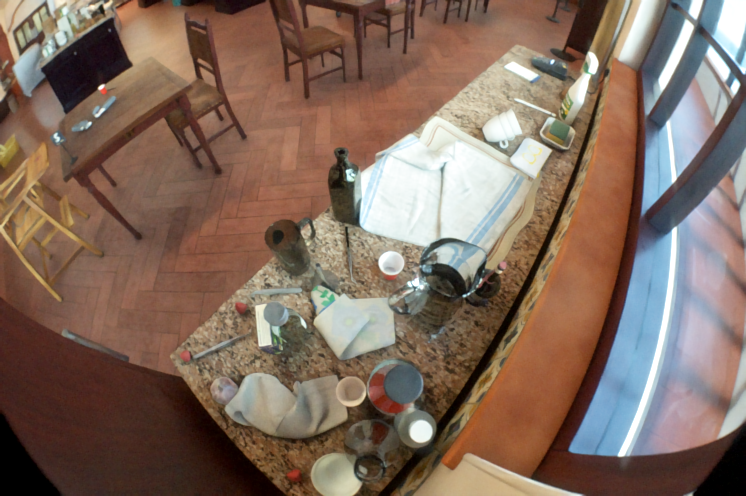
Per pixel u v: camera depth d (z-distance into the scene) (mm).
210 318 573
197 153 2166
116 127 1241
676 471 75
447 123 961
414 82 2747
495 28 3777
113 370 326
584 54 3522
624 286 402
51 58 2149
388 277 619
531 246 685
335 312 581
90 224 1734
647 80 867
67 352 241
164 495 185
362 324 564
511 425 319
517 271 647
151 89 1446
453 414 492
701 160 324
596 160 624
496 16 4136
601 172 600
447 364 529
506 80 1155
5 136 2812
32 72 3453
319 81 2755
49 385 158
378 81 2749
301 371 519
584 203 545
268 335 494
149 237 1694
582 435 265
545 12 4636
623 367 312
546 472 253
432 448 423
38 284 1367
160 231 1725
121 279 1498
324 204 1871
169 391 444
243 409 445
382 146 2193
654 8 762
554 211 749
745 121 214
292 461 413
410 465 453
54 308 1290
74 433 141
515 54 1325
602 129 702
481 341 554
